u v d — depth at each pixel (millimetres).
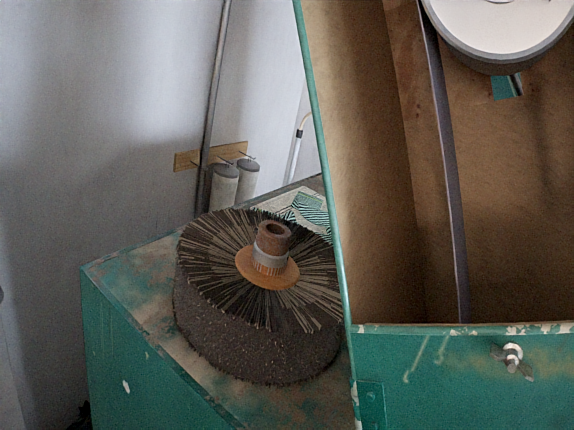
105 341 558
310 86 266
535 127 408
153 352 473
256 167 2038
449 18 253
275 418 435
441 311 526
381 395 281
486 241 471
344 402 482
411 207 501
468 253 488
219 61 1661
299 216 943
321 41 292
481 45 244
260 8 1821
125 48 1253
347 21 351
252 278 530
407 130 506
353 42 359
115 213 1490
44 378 1398
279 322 454
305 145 2574
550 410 207
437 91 290
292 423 434
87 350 616
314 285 553
